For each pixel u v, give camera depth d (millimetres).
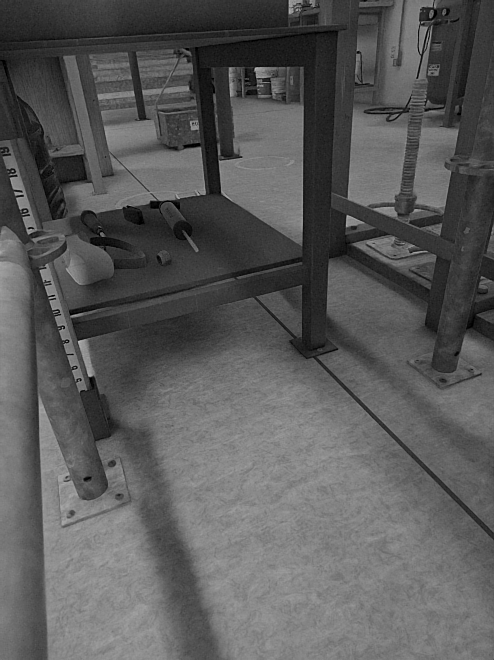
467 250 766
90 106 2452
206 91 1243
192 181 2427
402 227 1037
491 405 821
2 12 562
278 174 2442
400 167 2407
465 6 3017
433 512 643
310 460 738
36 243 508
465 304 817
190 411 857
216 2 645
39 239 519
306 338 997
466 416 801
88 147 2199
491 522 624
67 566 608
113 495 695
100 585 583
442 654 494
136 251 976
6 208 465
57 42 565
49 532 654
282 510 661
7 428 228
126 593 572
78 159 2549
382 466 718
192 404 874
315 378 919
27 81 2295
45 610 171
